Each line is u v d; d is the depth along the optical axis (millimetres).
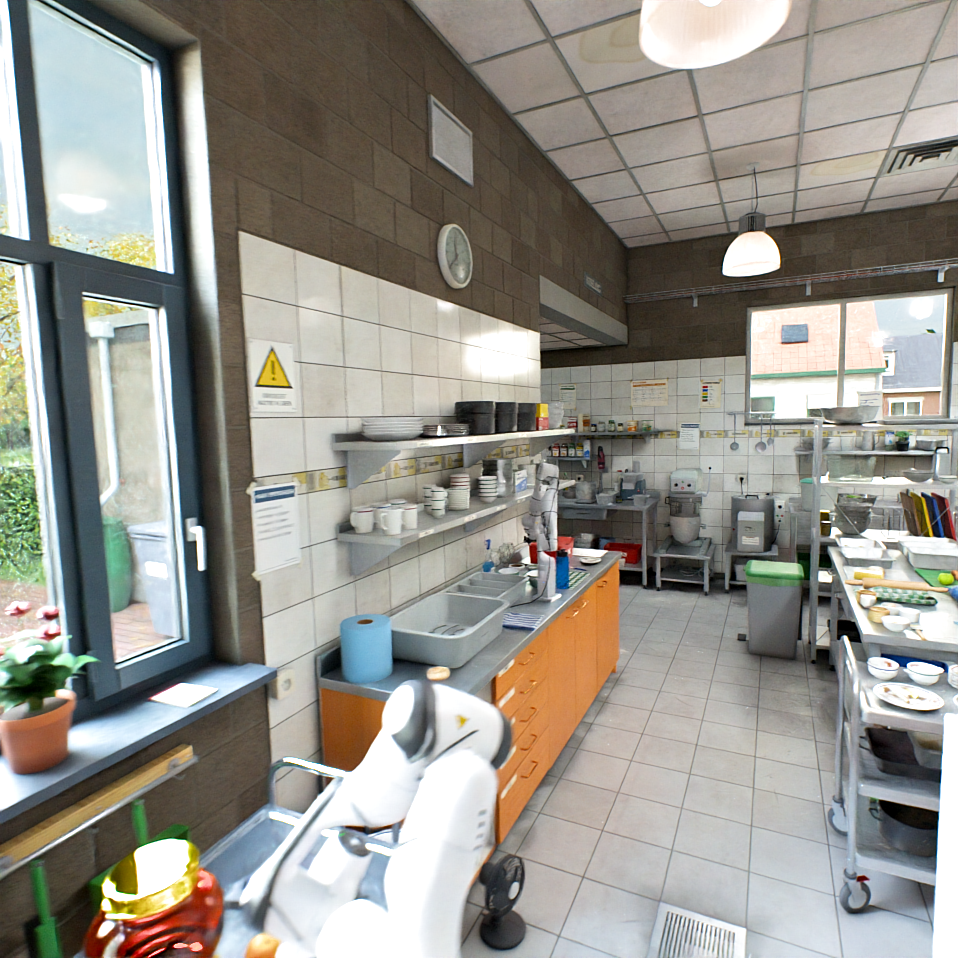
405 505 2465
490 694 2389
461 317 3276
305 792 2239
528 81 3424
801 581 4399
